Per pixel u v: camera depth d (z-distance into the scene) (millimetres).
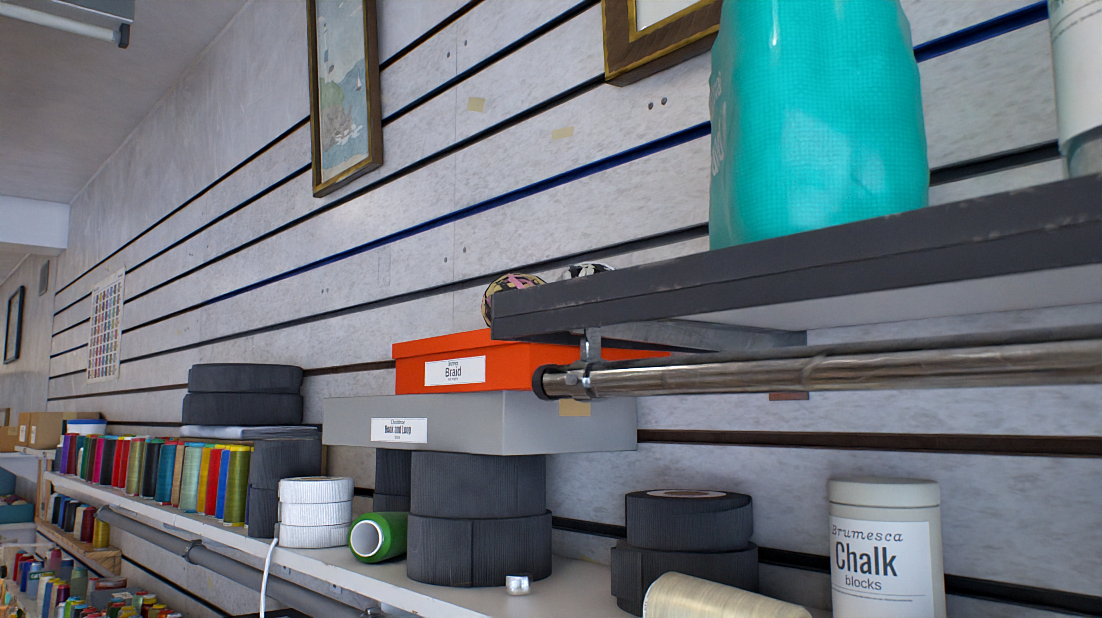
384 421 923
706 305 463
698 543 647
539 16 1063
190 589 2010
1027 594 579
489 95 1140
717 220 596
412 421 876
